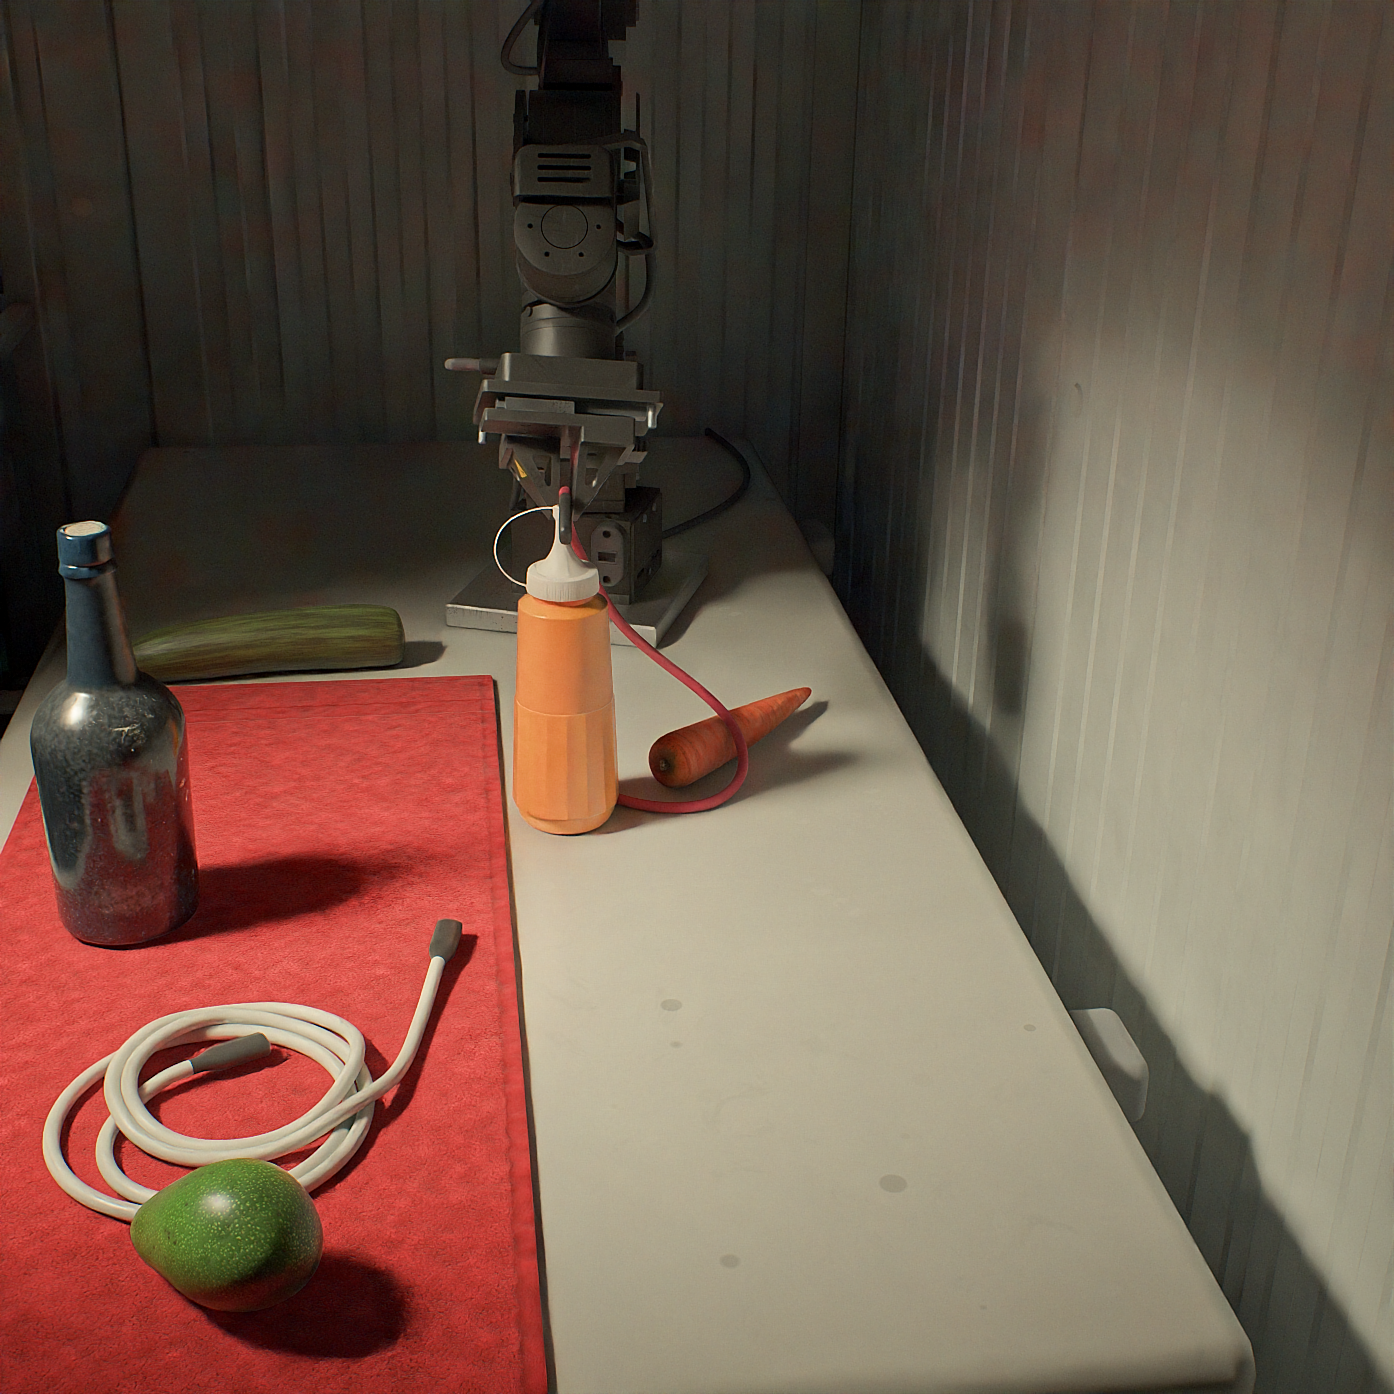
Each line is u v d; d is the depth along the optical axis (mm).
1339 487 847
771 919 1022
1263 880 948
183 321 1828
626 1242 781
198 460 1774
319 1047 885
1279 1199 939
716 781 1174
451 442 1844
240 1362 709
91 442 1865
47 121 1736
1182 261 1022
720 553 1562
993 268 1373
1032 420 1289
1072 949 1247
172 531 1587
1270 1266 955
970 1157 837
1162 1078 1093
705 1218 796
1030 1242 786
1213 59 966
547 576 1051
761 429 1956
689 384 1923
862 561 1848
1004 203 1333
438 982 938
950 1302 752
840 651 1372
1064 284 1213
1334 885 867
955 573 1502
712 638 1391
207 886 1035
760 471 1778
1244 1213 988
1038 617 1292
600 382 1076
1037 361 1273
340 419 1889
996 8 1341
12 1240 769
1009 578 1363
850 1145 843
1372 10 801
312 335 1853
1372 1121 843
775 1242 783
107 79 1728
